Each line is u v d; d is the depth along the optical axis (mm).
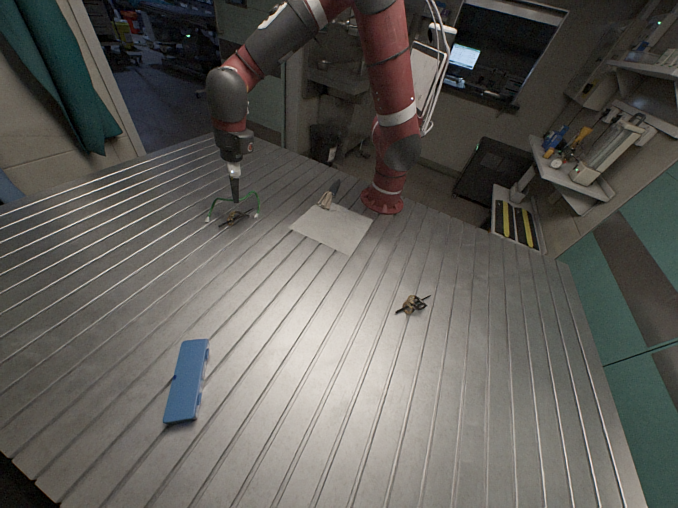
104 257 658
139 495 379
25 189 915
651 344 732
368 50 518
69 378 464
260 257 757
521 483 480
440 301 767
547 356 703
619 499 488
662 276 793
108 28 3927
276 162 1178
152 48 4895
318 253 814
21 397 430
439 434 515
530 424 561
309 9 556
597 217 1214
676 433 588
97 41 903
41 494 774
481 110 2603
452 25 2301
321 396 525
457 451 507
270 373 537
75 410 433
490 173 2422
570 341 751
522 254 1025
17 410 418
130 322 558
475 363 643
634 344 779
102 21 3828
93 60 923
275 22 570
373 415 517
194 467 413
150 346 530
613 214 1121
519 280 914
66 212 739
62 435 408
